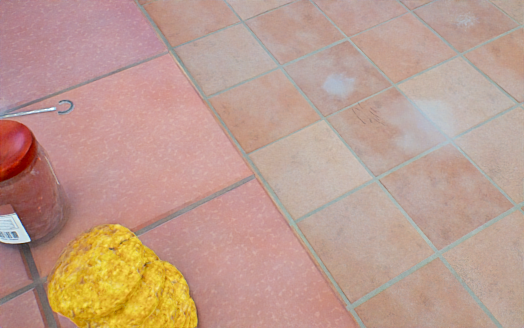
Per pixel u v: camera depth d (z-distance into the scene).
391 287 1.667
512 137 2.007
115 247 0.493
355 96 2.128
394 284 1.672
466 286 1.672
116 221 0.672
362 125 2.041
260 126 2.040
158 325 0.509
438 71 2.208
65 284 0.485
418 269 1.702
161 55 0.848
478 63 2.233
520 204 1.842
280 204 1.841
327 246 1.746
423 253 1.733
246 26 2.378
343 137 2.008
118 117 0.770
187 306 0.547
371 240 1.758
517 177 1.903
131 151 0.735
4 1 0.918
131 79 0.814
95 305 0.474
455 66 2.225
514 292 1.661
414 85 2.162
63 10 0.906
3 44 0.858
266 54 2.270
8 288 0.625
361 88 2.154
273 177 1.903
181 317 0.538
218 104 2.106
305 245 1.748
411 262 1.714
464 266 1.709
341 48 2.291
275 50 2.284
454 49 2.287
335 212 1.819
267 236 0.658
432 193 1.864
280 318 0.600
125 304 0.490
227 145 0.740
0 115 0.770
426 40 2.317
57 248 0.652
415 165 1.932
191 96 0.793
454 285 1.672
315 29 2.362
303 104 2.104
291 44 2.306
